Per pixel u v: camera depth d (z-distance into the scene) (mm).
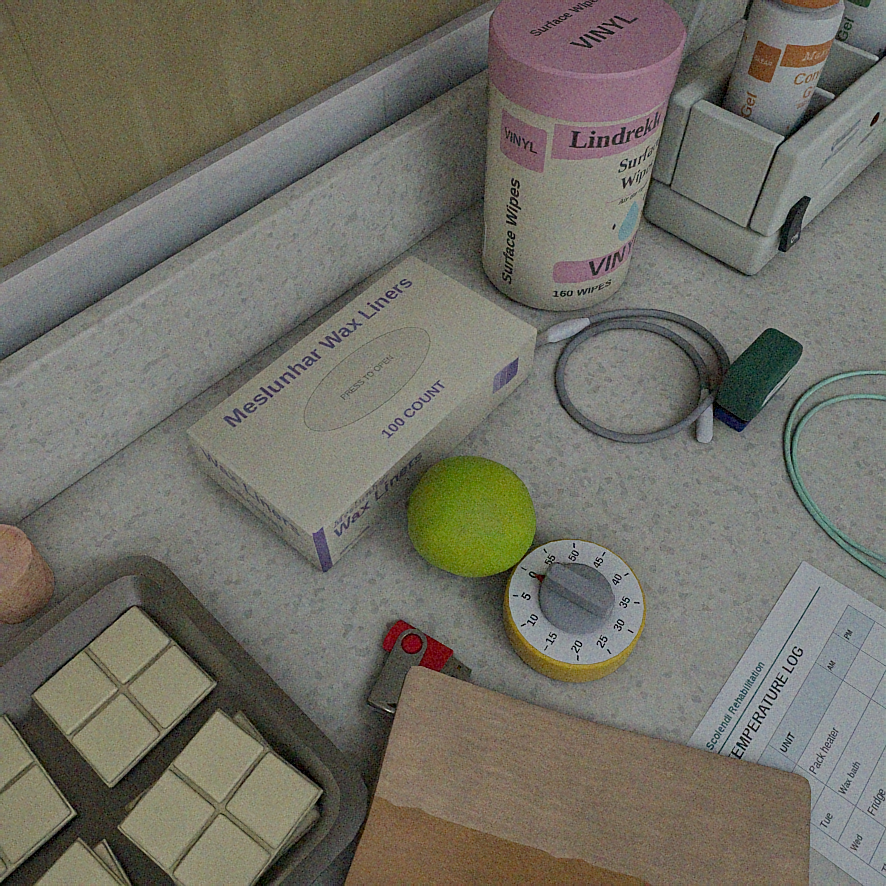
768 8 488
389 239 597
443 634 444
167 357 498
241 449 462
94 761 395
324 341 509
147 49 418
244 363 559
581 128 458
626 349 563
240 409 478
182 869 361
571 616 416
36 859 377
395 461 457
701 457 510
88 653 429
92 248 450
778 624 444
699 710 418
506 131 488
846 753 404
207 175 480
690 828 381
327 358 501
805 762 402
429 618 449
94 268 463
